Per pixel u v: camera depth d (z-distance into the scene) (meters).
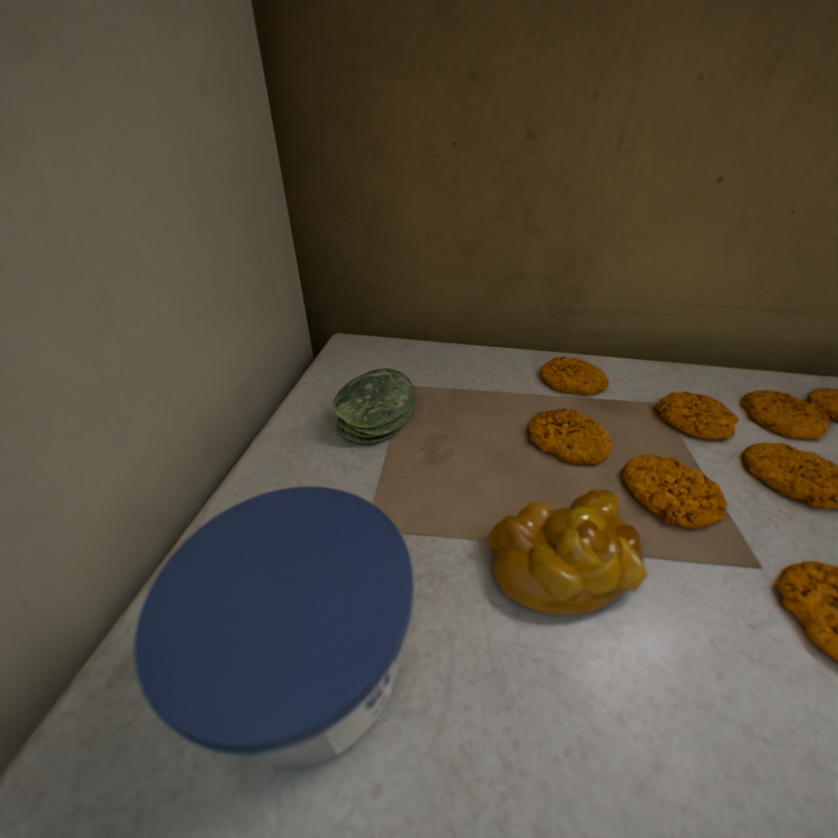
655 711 0.223
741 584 0.283
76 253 0.243
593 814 0.190
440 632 0.255
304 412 0.435
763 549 0.306
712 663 0.242
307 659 0.162
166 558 0.296
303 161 0.557
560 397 0.462
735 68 0.432
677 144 0.479
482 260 0.598
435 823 0.187
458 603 0.270
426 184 0.549
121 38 0.255
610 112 0.471
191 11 0.308
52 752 0.206
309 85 0.503
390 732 0.214
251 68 0.388
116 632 0.253
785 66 0.425
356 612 0.178
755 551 0.304
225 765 0.202
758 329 0.593
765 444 0.383
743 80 0.437
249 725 0.145
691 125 0.466
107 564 0.289
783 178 0.481
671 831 0.186
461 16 0.443
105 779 0.198
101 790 0.195
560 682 0.233
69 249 0.238
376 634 0.170
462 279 0.621
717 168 0.486
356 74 0.489
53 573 0.251
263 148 0.423
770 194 0.493
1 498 0.218
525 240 0.571
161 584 0.187
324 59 0.485
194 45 0.315
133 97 0.268
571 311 0.623
